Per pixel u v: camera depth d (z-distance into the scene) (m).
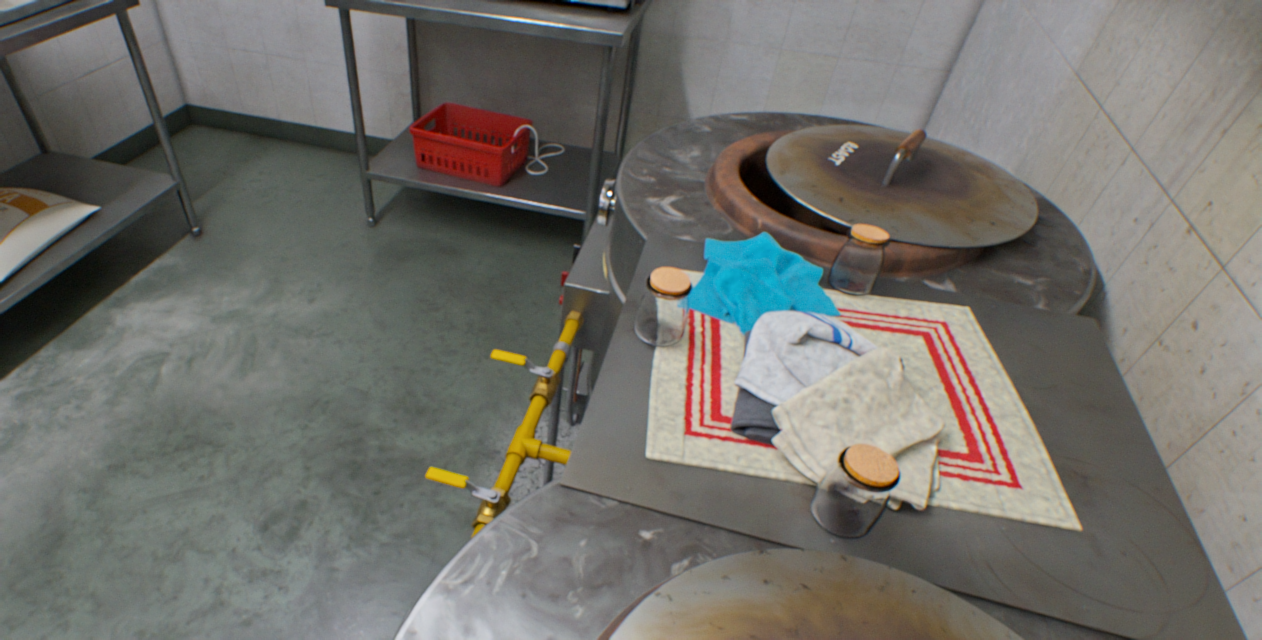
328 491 1.866
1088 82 1.409
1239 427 0.840
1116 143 1.253
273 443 1.982
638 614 0.610
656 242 1.124
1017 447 0.813
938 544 0.717
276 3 2.937
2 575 1.657
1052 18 1.655
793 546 0.711
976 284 1.073
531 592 0.668
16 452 1.930
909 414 0.797
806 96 2.537
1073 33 1.529
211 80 3.296
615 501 0.750
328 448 1.975
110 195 2.487
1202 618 0.664
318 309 2.435
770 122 1.500
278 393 2.129
